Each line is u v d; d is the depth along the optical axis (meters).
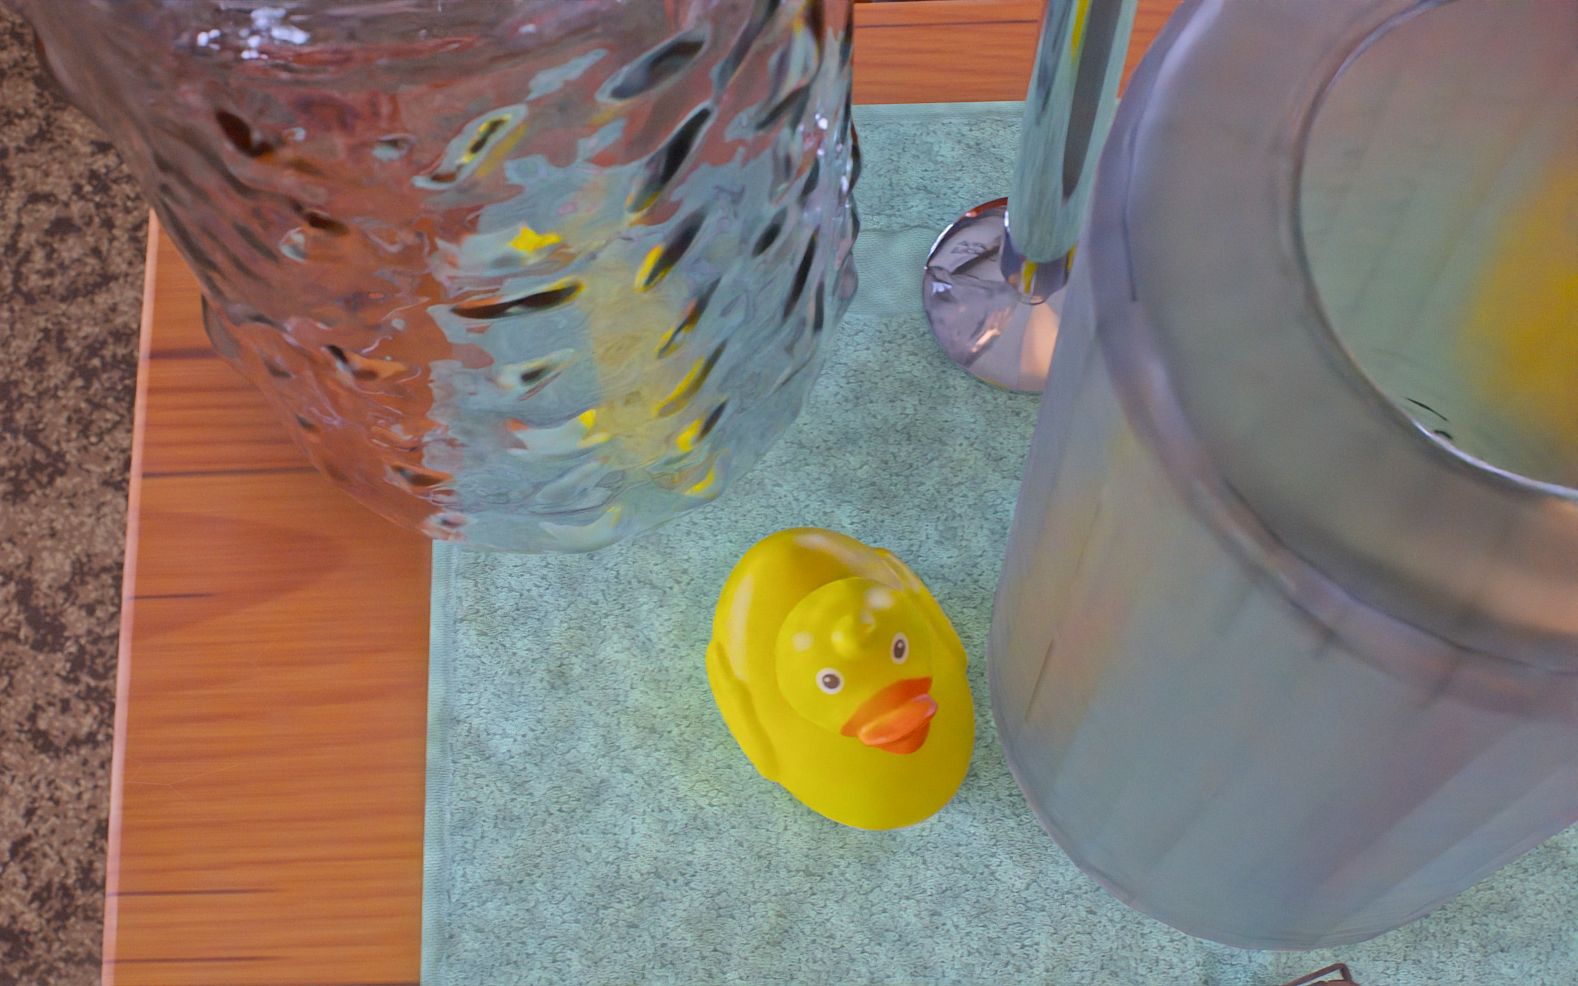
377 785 0.620
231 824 0.617
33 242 1.521
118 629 1.422
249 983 0.601
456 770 0.618
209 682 0.631
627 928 0.602
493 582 0.637
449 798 0.615
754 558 0.592
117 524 1.447
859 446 0.651
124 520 1.448
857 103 0.696
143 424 0.660
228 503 0.650
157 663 0.633
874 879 0.606
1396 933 0.599
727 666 0.596
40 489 1.456
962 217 0.671
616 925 0.602
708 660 0.602
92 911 1.357
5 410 1.476
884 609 0.555
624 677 0.627
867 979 0.596
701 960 0.599
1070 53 0.516
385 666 0.633
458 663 0.628
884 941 0.600
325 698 0.629
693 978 0.597
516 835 0.611
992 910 0.603
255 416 0.660
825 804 0.588
